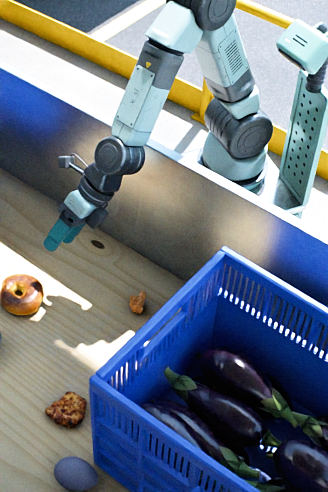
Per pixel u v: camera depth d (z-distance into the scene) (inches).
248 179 66.50
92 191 55.86
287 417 50.96
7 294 61.40
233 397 50.41
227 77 57.69
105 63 123.86
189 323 52.64
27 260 65.32
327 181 108.76
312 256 52.77
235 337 56.49
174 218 60.23
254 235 55.38
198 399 50.61
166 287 64.07
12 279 62.66
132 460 47.76
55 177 67.70
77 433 54.49
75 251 66.27
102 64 124.48
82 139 61.72
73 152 63.62
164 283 64.35
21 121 65.84
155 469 46.94
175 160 56.05
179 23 51.37
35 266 64.91
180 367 55.87
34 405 55.85
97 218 57.05
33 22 129.10
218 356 52.44
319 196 106.58
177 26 51.38
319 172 108.75
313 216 103.86
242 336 55.82
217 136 64.20
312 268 53.50
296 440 45.52
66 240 60.51
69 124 61.62
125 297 63.15
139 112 53.28
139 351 47.31
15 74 62.41
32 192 70.90
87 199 56.32
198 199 56.98
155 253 64.83
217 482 42.13
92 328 60.88
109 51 121.50
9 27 132.32
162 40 51.55
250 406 50.24
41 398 56.30
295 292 49.19
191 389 51.10
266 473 52.31
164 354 51.46
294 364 53.66
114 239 67.42
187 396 51.14
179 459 43.54
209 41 54.31
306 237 52.04
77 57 126.60
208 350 53.37
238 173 65.31
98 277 64.45
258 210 53.52
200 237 59.57
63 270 64.77
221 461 47.75
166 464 45.31
